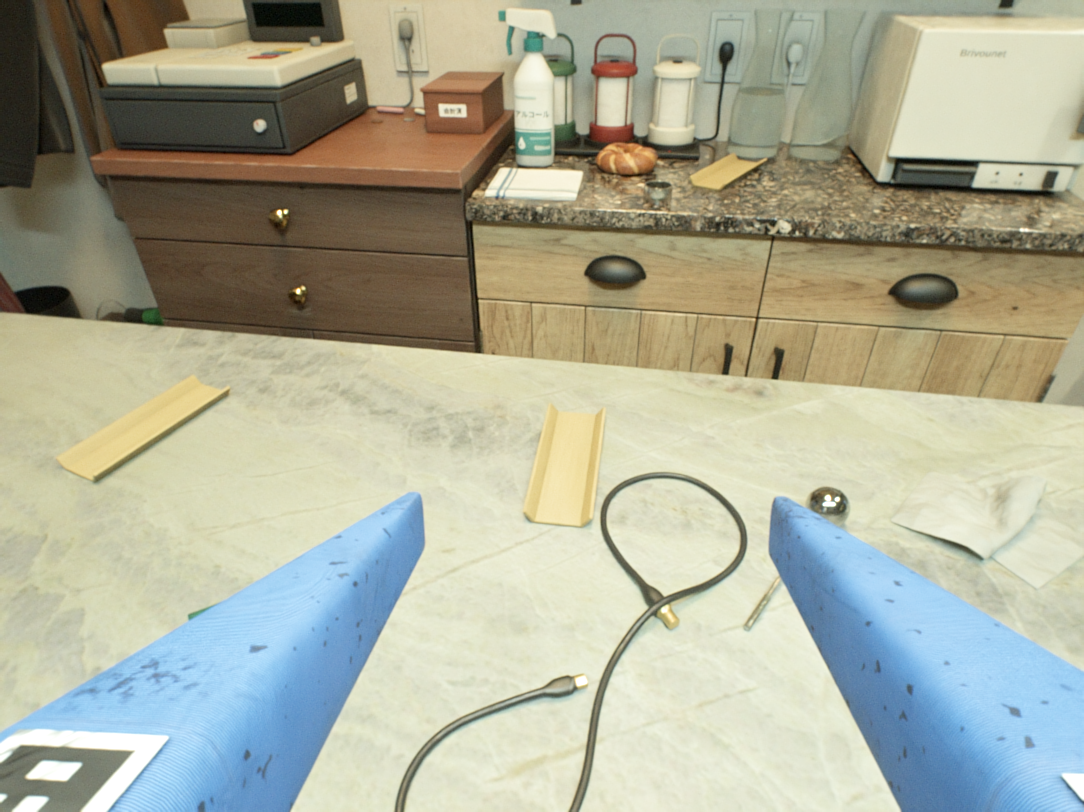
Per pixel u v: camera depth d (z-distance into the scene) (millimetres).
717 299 1111
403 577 146
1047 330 1047
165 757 71
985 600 558
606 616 550
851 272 1047
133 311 1766
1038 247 959
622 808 429
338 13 1254
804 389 817
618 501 661
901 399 797
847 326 1100
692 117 1262
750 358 1167
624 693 494
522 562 598
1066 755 69
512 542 618
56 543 622
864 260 1032
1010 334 1069
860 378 1151
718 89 1312
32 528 639
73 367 878
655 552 606
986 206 1029
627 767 450
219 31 1240
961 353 1093
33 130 1362
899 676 91
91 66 1318
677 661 515
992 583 572
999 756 71
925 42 962
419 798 435
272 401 809
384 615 133
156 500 669
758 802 431
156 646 93
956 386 1129
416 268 1172
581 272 1124
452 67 1371
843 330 1105
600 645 528
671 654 520
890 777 93
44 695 497
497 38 1326
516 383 835
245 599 106
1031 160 1026
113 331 957
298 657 96
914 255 1015
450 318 1220
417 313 1226
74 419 783
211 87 1096
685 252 1074
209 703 80
